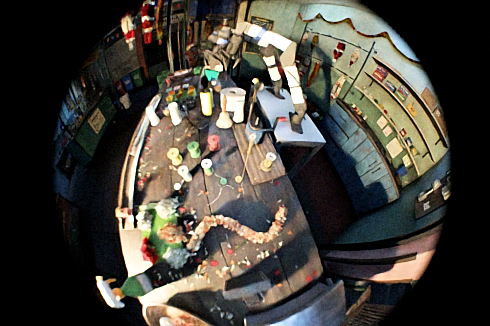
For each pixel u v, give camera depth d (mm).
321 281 256
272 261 299
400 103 334
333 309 104
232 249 305
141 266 184
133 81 1960
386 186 673
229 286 202
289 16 852
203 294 203
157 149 425
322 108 1778
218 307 181
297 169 897
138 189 321
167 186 360
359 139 962
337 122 1208
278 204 399
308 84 1644
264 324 108
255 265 287
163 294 154
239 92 572
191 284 214
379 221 588
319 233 1023
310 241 343
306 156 770
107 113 1000
